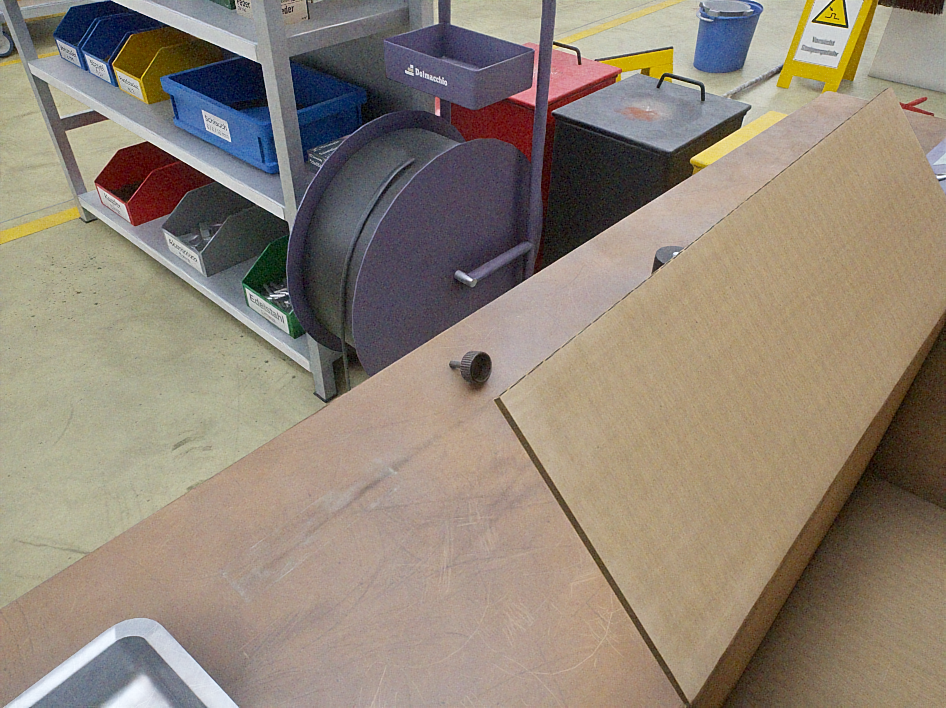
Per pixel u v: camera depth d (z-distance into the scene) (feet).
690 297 0.781
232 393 6.035
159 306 6.948
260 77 6.291
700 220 2.374
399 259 4.444
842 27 10.984
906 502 1.474
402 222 4.315
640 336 0.725
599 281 2.094
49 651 1.225
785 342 0.858
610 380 0.688
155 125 5.967
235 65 6.073
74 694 1.107
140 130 5.984
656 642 0.642
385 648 1.232
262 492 1.484
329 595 1.307
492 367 1.794
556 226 5.883
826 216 0.979
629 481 0.670
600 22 14.348
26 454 5.496
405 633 1.253
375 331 4.582
